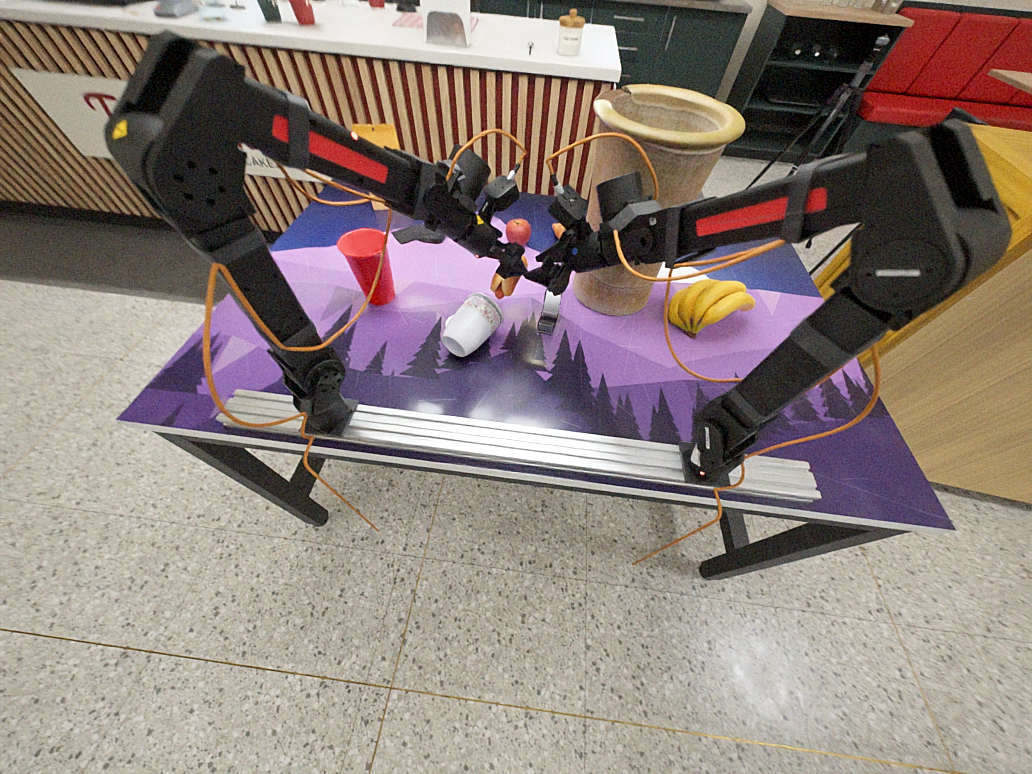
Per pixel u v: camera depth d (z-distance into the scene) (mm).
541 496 1287
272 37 1260
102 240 1998
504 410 641
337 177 367
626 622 1077
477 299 685
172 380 641
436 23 1237
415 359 698
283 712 923
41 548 1110
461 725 927
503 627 1054
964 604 1154
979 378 935
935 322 844
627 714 956
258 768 864
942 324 844
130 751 869
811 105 2786
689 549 1208
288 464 1307
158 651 981
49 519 1159
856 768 918
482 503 1261
